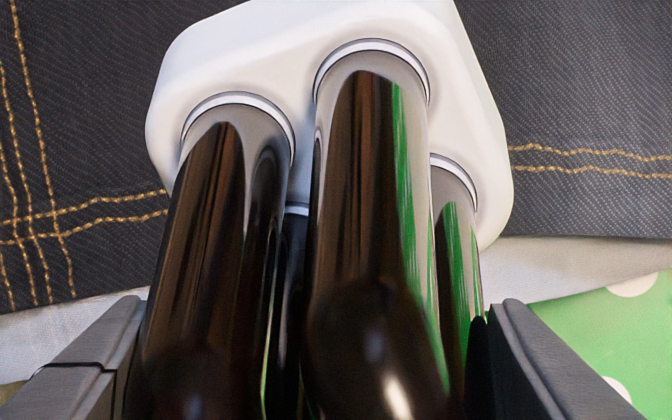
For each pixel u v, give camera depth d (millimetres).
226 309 132
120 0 398
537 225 409
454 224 159
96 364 123
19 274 398
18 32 398
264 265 142
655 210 429
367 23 164
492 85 404
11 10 398
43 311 399
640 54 431
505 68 406
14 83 397
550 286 420
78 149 396
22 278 398
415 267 128
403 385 118
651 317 447
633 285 448
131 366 131
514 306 144
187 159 159
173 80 169
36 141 397
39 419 110
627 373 446
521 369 126
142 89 396
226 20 177
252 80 167
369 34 164
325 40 165
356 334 120
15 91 397
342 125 149
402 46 165
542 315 448
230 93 168
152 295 138
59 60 397
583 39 420
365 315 121
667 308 447
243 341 130
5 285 398
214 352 126
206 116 165
